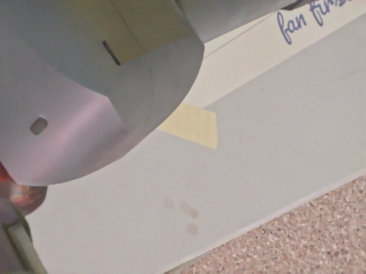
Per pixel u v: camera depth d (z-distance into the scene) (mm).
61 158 292
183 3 320
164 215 510
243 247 1717
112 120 275
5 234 136
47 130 285
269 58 435
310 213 1599
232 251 1736
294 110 436
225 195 479
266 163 456
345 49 409
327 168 435
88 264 562
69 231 563
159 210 511
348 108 418
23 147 293
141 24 282
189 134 479
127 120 278
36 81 276
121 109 273
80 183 543
